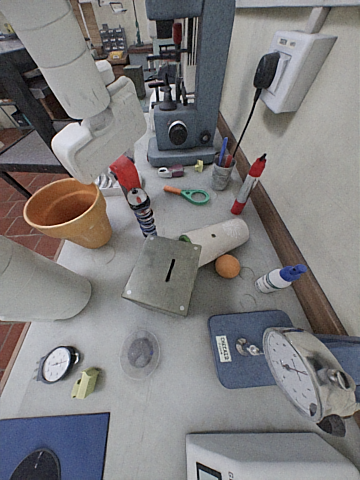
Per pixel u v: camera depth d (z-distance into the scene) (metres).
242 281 0.308
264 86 0.288
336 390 0.091
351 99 0.196
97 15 1.860
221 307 0.283
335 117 0.215
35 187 1.809
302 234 0.281
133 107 0.273
